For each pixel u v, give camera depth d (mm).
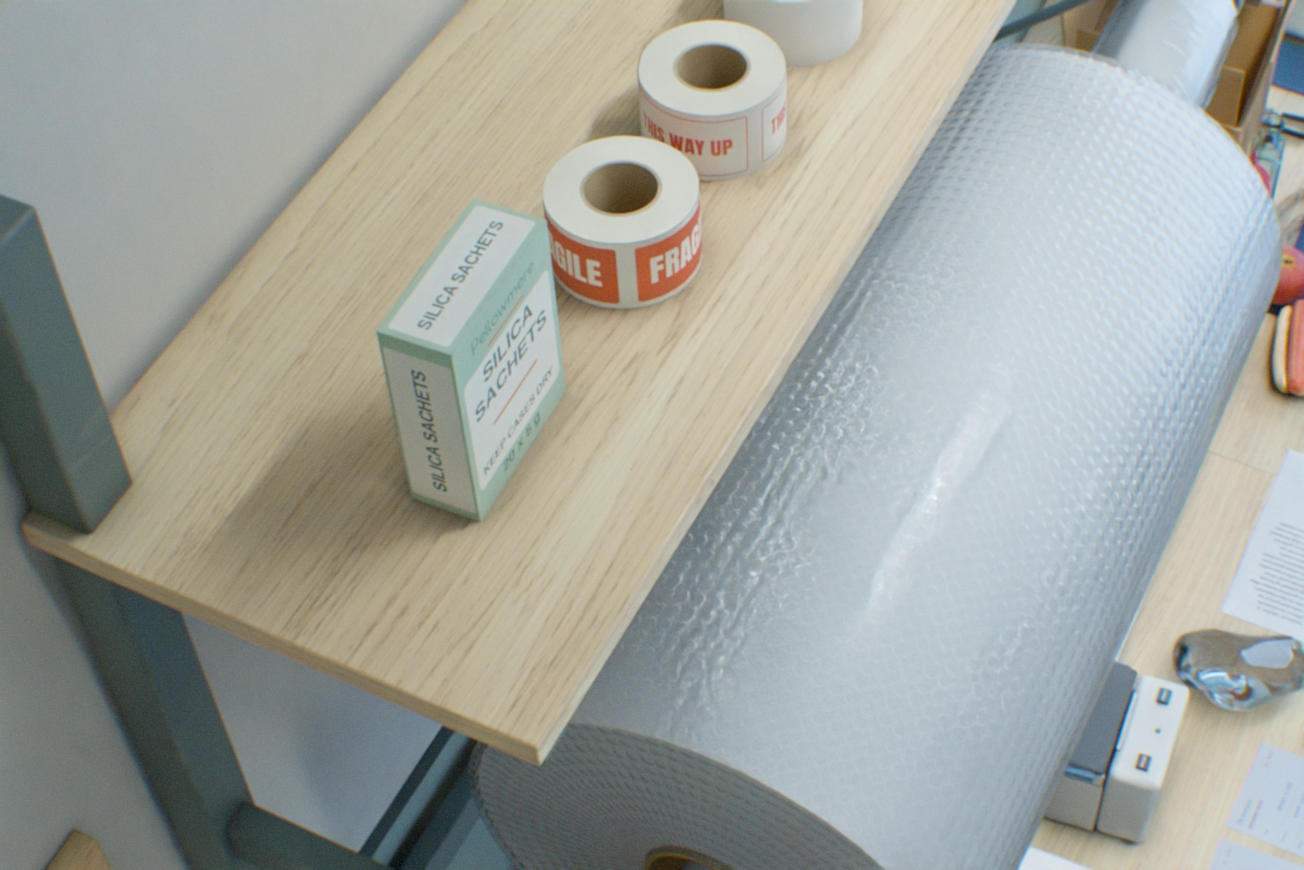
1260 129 2591
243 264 1195
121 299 1118
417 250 1197
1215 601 2161
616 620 1032
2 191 994
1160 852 1980
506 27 1319
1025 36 2736
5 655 1124
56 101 1009
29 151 1003
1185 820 2000
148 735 1243
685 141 1204
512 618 1034
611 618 1032
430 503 1079
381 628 1033
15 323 958
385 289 1178
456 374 988
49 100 1003
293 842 1313
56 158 1024
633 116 1261
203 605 1046
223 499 1088
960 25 1305
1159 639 2134
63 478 1041
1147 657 2121
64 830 1238
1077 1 1926
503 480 1083
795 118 1255
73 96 1020
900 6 1319
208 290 1195
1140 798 1919
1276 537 2208
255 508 1083
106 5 1018
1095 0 2412
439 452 1041
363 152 1251
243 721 1408
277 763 1475
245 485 1093
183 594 1050
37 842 1214
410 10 1295
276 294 1179
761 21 1264
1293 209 2519
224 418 1123
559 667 1015
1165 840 1988
